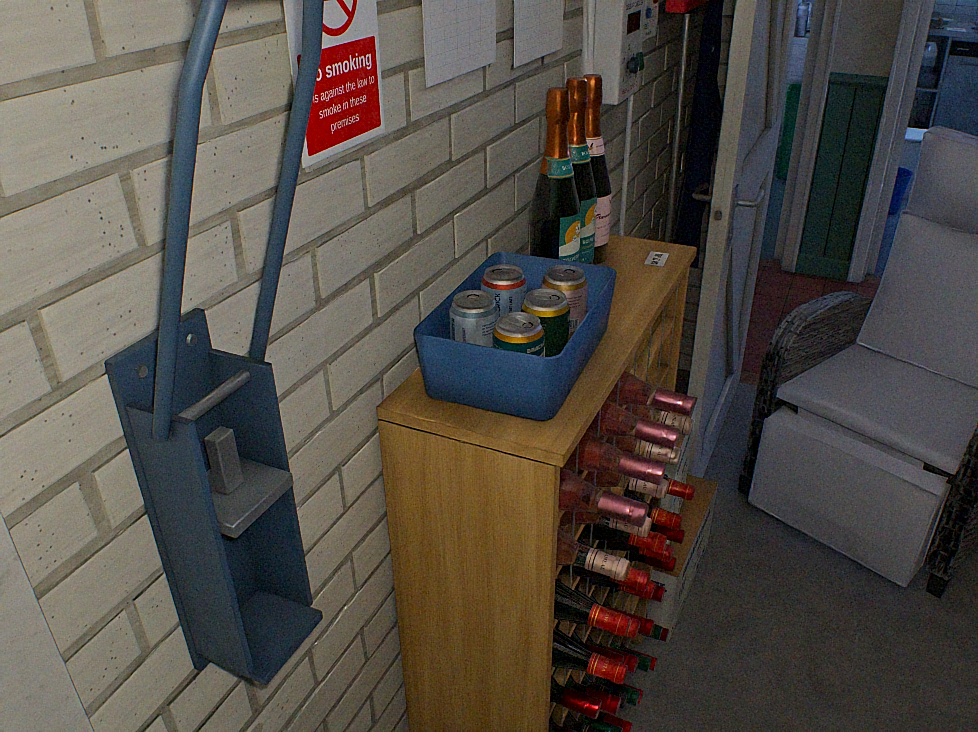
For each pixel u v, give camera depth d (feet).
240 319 2.624
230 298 2.564
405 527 3.801
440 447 3.460
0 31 1.696
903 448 6.971
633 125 6.492
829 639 6.854
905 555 7.084
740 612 7.145
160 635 2.566
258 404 2.440
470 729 4.359
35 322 1.947
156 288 2.270
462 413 3.458
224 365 2.425
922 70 16.919
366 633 3.943
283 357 2.881
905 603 7.184
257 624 2.774
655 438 3.974
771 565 7.646
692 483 7.493
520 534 3.498
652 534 4.322
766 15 6.768
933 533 7.131
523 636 3.806
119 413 2.197
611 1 4.969
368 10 2.853
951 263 7.803
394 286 3.499
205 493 2.208
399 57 3.159
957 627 6.922
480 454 3.380
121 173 2.091
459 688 4.222
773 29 7.115
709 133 7.678
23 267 1.870
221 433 2.341
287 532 2.683
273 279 2.218
